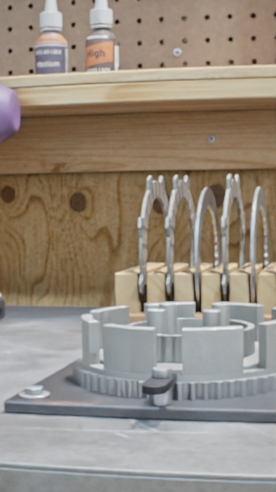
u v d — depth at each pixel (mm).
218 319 615
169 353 603
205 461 465
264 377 580
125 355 586
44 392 588
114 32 1072
